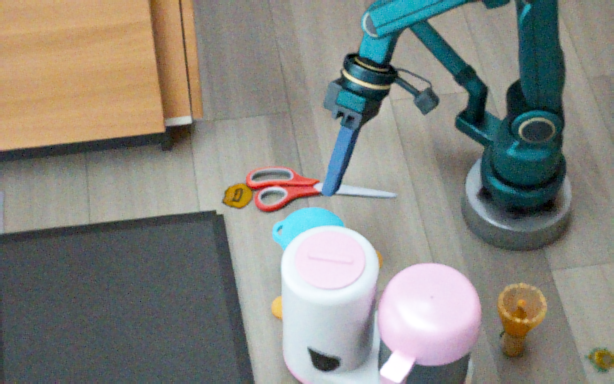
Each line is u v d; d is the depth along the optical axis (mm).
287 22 2028
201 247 1744
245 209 1791
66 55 1641
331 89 1595
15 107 1700
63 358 1632
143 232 1760
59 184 1821
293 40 2002
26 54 1629
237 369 1623
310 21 2029
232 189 1811
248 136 1877
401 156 1852
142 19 1612
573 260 1735
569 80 1946
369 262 1480
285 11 2044
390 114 1903
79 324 1665
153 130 1775
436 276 1485
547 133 1607
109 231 1760
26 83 1669
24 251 1740
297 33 2012
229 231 1767
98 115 1736
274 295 1700
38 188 1816
